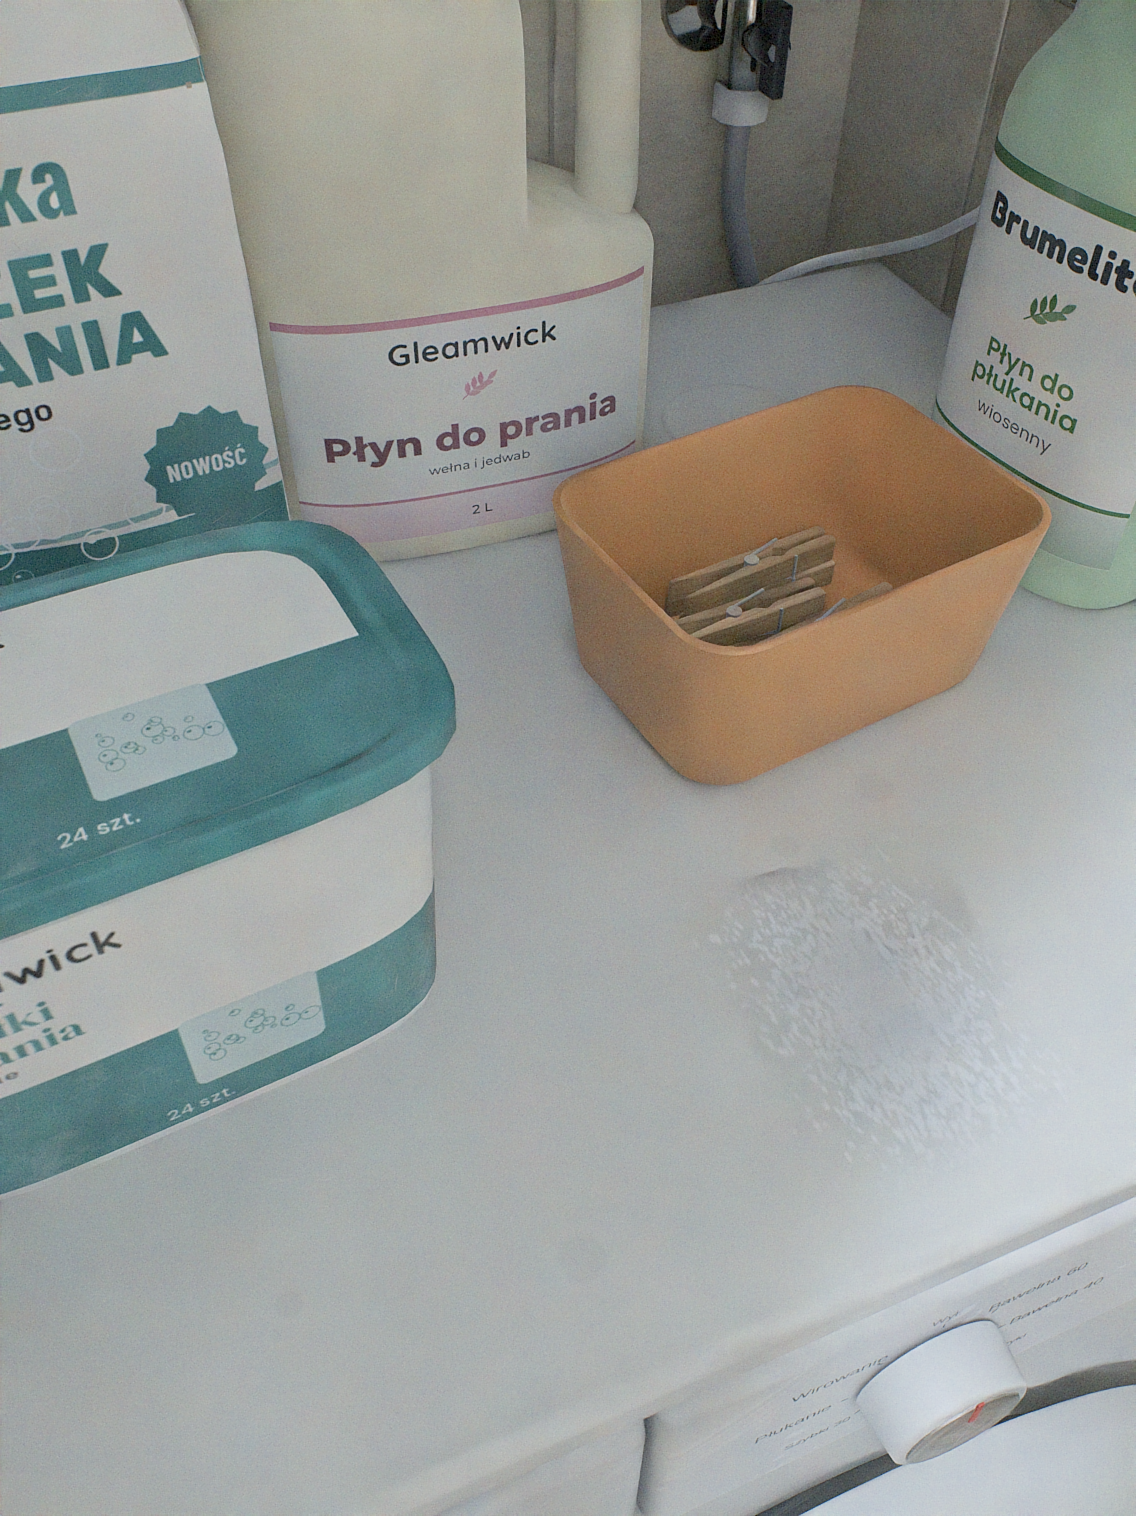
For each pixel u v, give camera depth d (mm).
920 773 470
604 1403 324
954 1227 354
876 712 475
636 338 523
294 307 466
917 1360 381
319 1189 360
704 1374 332
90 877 284
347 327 471
